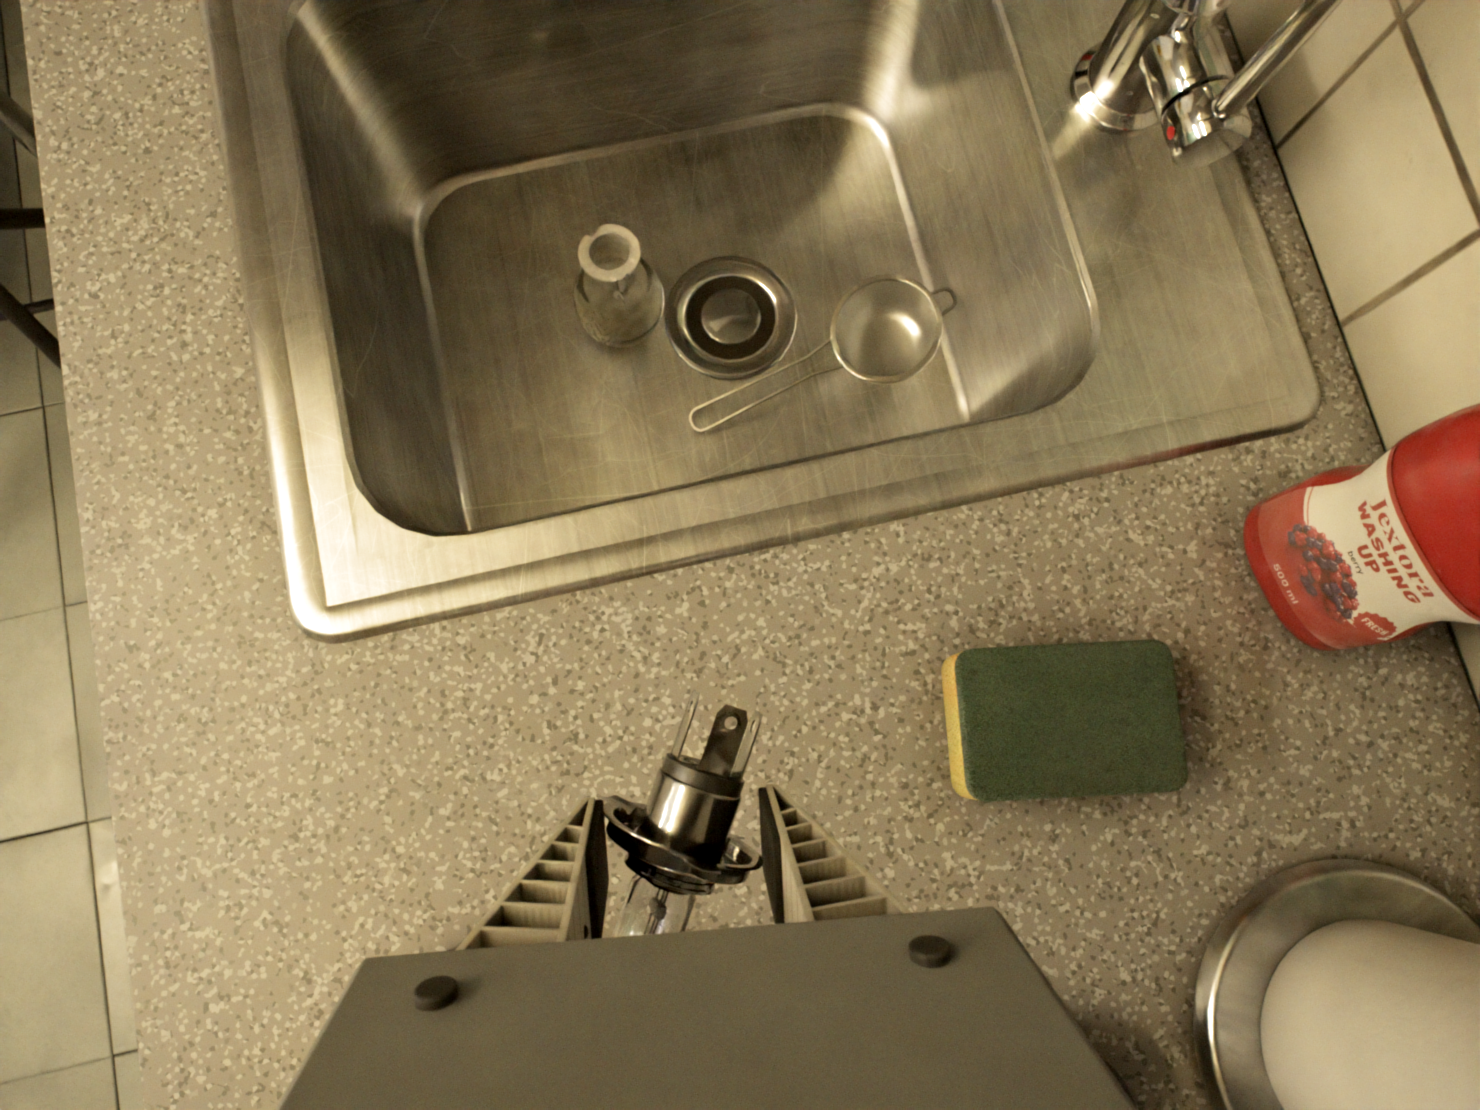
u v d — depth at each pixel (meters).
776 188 0.667
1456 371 0.411
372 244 0.559
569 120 0.637
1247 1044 0.399
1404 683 0.440
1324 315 0.473
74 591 1.346
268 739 0.426
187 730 0.426
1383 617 0.384
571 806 0.423
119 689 0.428
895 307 0.640
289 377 0.454
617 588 0.441
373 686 0.431
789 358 0.644
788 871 0.200
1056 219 0.485
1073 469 0.452
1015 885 0.420
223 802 0.420
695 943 0.142
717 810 0.230
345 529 0.441
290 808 0.420
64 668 1.326
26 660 1.327
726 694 0.433
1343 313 0.467
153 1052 0.401
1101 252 0.474
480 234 0.656
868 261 0.658
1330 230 0.464
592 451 0.629
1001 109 0.517
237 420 0.452
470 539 0.441
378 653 0.433
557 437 0.631
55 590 1.346
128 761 0.423
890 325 0.644
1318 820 0.428
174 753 0.424
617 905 0.416
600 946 0.142
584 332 0.644
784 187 0.667
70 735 1.310
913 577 0.445
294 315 0.460
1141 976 0.415
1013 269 0.540
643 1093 0.110
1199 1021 0.405
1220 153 0.435
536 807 0.422
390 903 0.414
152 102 0.481
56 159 0.475
